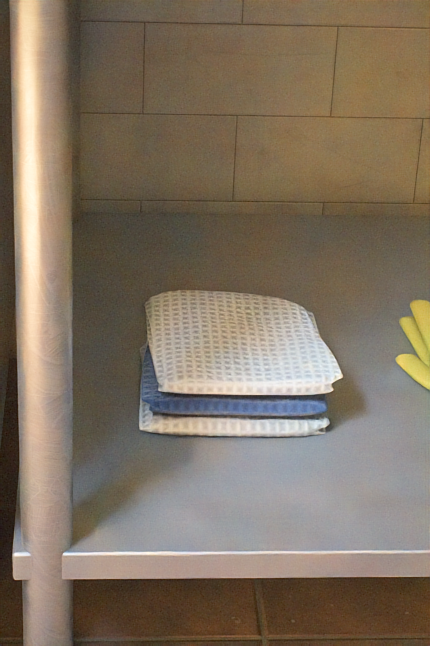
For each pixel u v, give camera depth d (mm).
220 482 1225
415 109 1661
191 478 1228
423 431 1304
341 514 1194
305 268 1562
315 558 1153
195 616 1390
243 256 1580
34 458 1091
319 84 1640
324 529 1176
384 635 1378
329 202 1707
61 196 999
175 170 1677
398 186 1704
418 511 1202
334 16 1605
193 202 1696
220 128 1657
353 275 1553
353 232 1642
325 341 1432
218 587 1427
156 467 1239
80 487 1210
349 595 1425
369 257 1591
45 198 994
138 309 1471
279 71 1630
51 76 956
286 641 1365
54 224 1005
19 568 1139
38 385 1061
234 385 1256
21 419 1084
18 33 946
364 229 1650
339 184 1698
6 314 1439
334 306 1493
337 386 1362
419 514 1198
